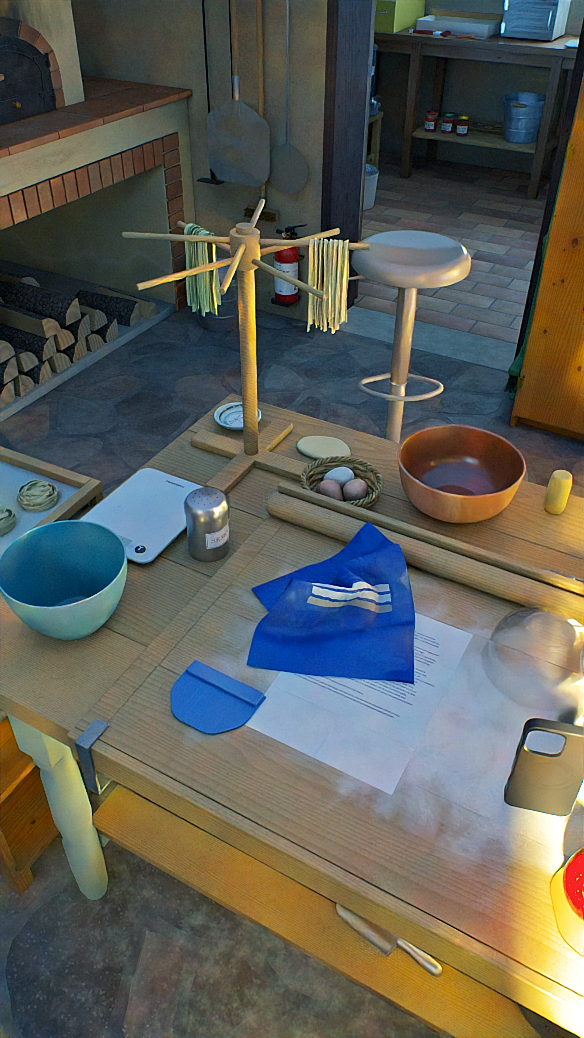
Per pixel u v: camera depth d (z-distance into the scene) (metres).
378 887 0.869
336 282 1.304
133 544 1.314
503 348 3.635
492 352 3.604
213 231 3.815
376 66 5.846
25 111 3.009
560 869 0.880
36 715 1.075
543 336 2.829
